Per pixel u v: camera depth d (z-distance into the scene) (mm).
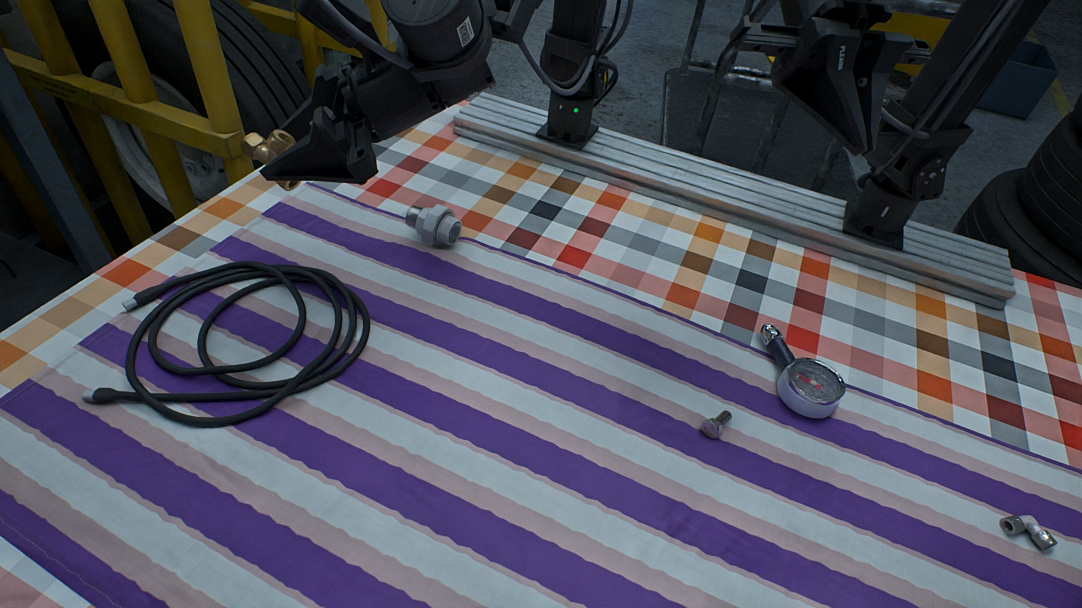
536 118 890
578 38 725
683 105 2297
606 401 568
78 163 1957
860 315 688
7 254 1518
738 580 459
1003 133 3049
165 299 601
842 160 2100
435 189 790
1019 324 701
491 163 847
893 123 574
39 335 565
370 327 608
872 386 613
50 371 537
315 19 431
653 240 753
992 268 724
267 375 555
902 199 699
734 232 781
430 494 486
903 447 561
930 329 682
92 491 464
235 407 528
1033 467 558
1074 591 477
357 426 525
